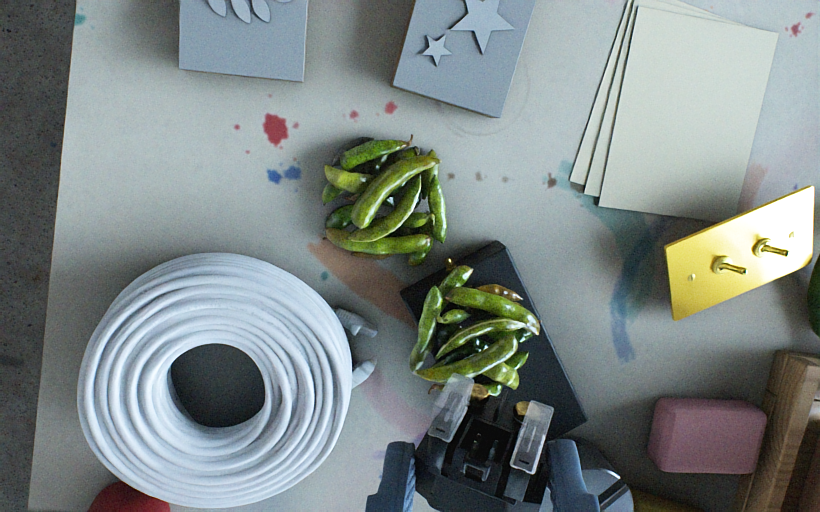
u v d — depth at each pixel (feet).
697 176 1.597
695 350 1.710
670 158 1.577
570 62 1.500
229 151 1.430
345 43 1.419
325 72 1.425
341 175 1.410
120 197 1.417
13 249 3.763
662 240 1.629
